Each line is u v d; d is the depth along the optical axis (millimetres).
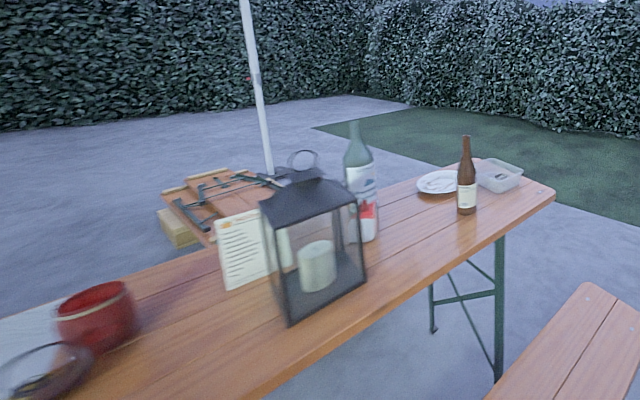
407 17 6188
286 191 539
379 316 562
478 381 1088
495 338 938
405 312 1365
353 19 7211
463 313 1368
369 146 3648
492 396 662
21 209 2105
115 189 2424
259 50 5638
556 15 4636
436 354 1181
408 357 1166
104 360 453
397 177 2792
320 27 6829
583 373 715
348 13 6993
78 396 406
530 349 769
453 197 984
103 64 4102
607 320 859
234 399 408
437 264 674
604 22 4187
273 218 501
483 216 875
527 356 751
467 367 1135
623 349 776
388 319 1327
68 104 4038
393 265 667
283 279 494
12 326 502
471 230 805
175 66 4743
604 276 1619
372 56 6503
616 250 1836
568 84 4092
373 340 1230
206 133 4016
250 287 596
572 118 4485
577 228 2056
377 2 8054
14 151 3194
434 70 5829
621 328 835
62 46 3968
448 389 1060
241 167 2924
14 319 514
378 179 2739
